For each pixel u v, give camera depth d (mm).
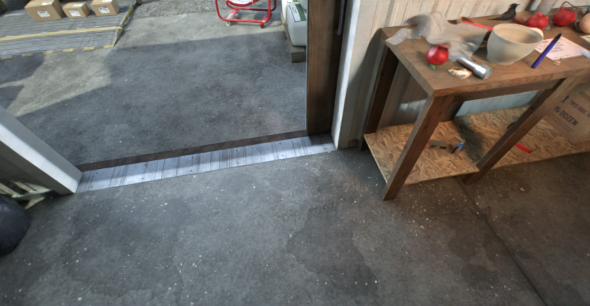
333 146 1919
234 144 1946
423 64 1014
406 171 1384
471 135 1733
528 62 1011
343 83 1503
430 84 931
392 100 1648
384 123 1810
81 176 1775
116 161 1858
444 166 1572
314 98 1719
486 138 1714
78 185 1731
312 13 1285
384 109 1701
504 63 990
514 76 954
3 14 3444
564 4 1288
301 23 2413
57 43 2927
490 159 1471
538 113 1198
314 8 1268
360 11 1138
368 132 1742
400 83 1550
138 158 1873
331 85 1662
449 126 1790
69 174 1675
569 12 1141
